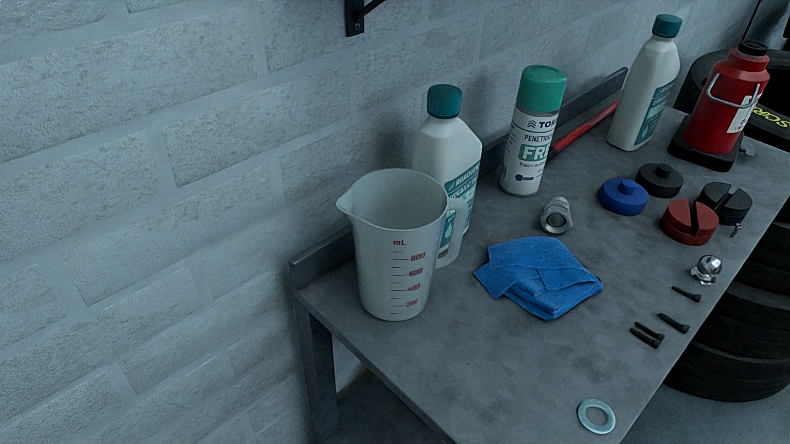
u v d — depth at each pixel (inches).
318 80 22.07
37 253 17.11
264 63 19.78
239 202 22.33
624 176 34.34
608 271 27.39
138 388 23.54
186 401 26.45
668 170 32.28
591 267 27.59
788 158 36.80
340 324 24.18
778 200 32.80
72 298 18.88
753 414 57.10
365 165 27.34
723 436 55.02
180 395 25.88
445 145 23.41
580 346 23.59
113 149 17.17
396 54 24.72
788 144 40.67
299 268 24.91
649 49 32.46
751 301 48.02
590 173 34.49
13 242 16.32
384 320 24.44
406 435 35.38
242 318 26.37
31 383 19.33
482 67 30.63
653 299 25.94
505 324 24.46
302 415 36.33
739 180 34.41
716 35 65.66
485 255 28.07
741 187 33.79
